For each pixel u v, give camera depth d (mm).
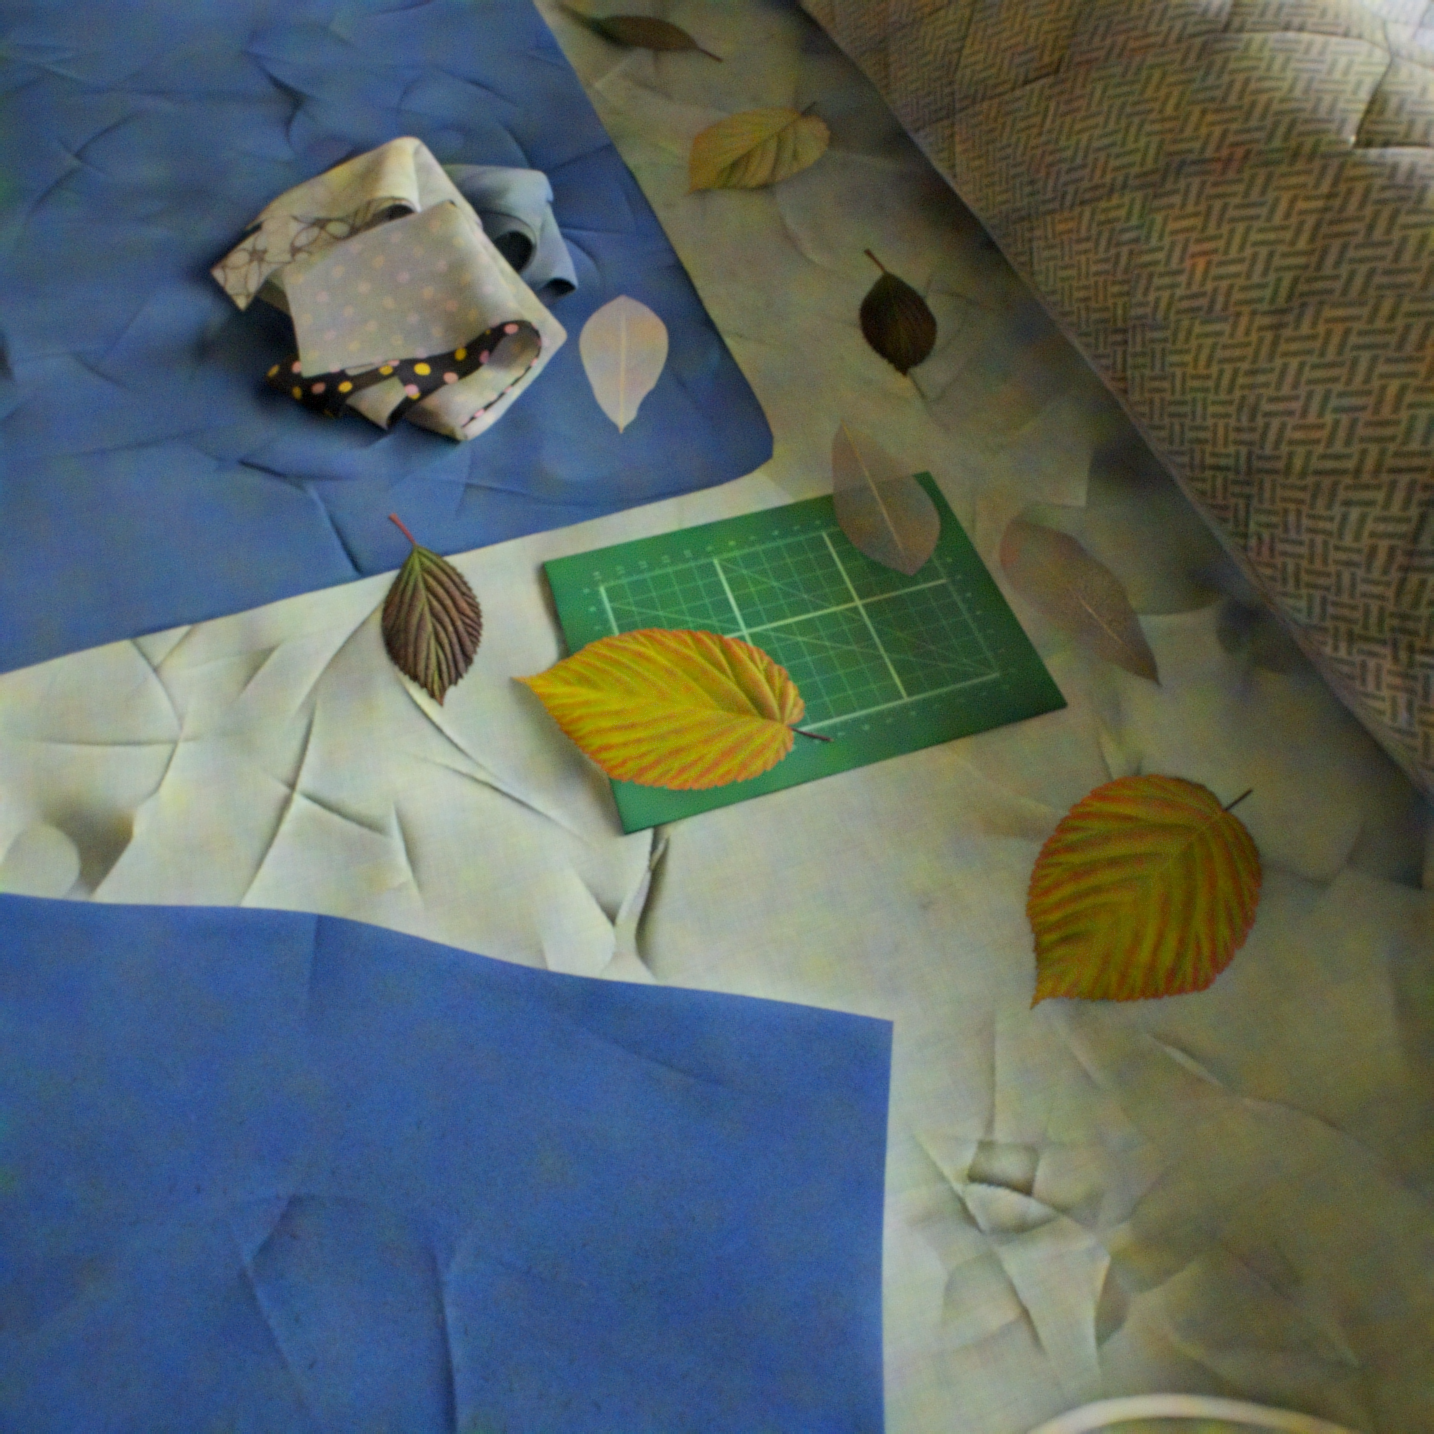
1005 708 375
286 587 400
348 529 417
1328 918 337
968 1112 302
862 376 476
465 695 377
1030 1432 256
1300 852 349
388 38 631
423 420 447
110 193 538
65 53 615
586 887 337
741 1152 291
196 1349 264
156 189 541
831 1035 309
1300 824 355
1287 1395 267
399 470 434
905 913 335
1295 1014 320
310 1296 271
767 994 319
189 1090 297
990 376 478
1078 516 431
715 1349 265
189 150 562
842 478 435
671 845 346
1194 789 360
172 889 334
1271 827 354
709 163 568
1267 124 382
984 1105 303
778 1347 265
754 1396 260
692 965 324
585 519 424
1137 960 324
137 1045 303
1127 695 382
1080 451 452
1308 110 375
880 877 341
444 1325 268
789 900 336
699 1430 256
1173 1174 294
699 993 315
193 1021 307
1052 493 438
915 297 505
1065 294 437
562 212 537
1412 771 333
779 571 408
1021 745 370
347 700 375
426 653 384
